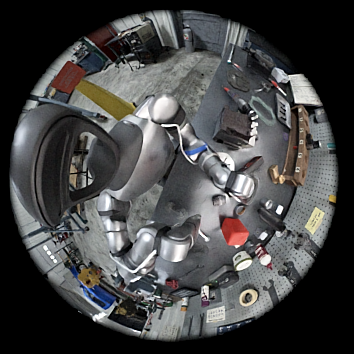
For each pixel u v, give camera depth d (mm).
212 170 238
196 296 463
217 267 414
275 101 249
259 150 321
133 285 422
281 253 185
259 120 301
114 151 107
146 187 250
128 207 249
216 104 333
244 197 190
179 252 131
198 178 384
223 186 213
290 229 213
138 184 215
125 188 198
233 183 190
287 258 128
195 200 395
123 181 187
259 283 166
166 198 415
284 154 286
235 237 261
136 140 170
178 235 151
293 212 239
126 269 138
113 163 121
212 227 394
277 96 228
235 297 203
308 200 155
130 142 166
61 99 1344
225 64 275
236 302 159
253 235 359
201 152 292
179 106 186
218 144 355
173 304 586
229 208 372
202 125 357
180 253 132
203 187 384
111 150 106
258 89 258
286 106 224
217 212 384
